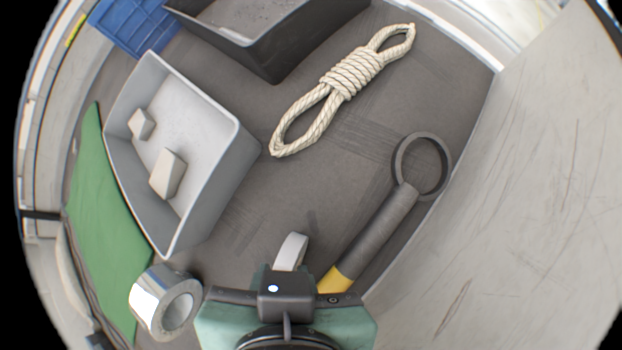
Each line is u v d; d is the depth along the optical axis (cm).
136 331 23.1
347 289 24.4
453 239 16.5
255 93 29.2
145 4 20.0
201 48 32.0
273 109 28.6
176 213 26.6
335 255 25.2
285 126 26.8
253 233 26.2
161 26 28.9
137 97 26.7
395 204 22.6
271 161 27.5
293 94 28.7
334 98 25.6
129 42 23.2
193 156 27.9
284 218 26.3
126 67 35.3
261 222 26.3
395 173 23.6
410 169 26.3
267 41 20.0
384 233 22.1
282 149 25.4
